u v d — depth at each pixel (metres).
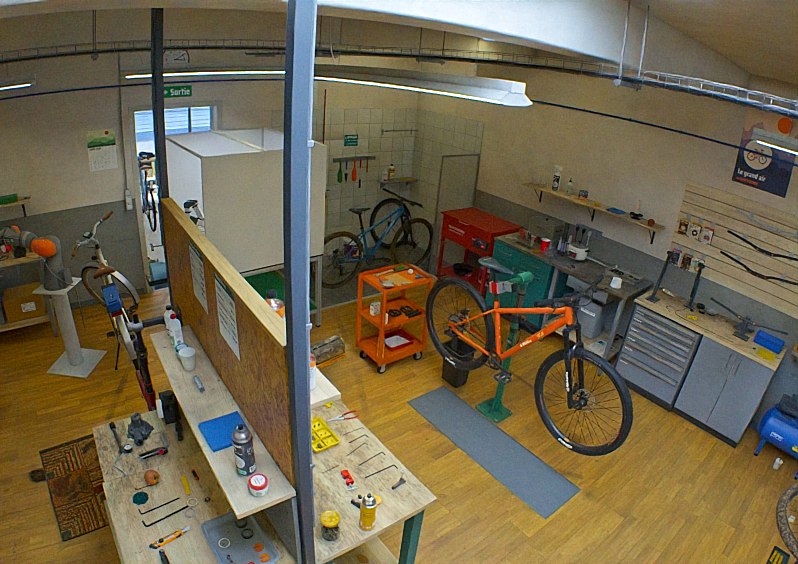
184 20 2.749
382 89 6.146
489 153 5.725
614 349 4.451
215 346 1.847
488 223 5.476
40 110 3.813
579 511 2.908
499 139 5.552
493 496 3.033
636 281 4.216
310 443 1.348
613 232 4.595
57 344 4.091
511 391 4.132
